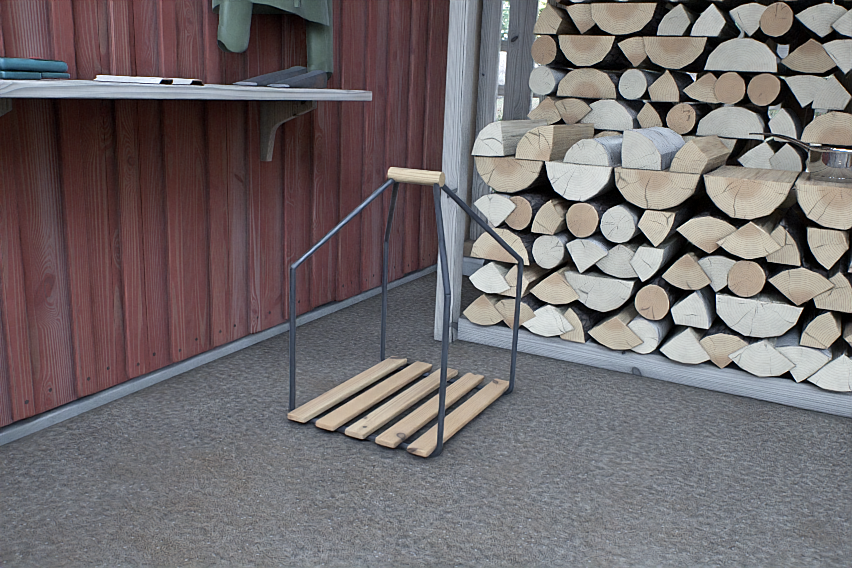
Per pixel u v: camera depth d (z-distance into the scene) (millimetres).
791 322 1655
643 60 2040
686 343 1758
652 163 1722
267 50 1840
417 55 2440
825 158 1636
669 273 1741
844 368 1623
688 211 1885
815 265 1680
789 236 1619
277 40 1866
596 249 1812
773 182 1611
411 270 2654
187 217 1692
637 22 2015
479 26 2645
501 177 1891
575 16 2092
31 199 1356
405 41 2392
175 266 1662
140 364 1616
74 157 1403
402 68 2400
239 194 1829
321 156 2069
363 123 2253
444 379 1350
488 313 1967
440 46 2597
